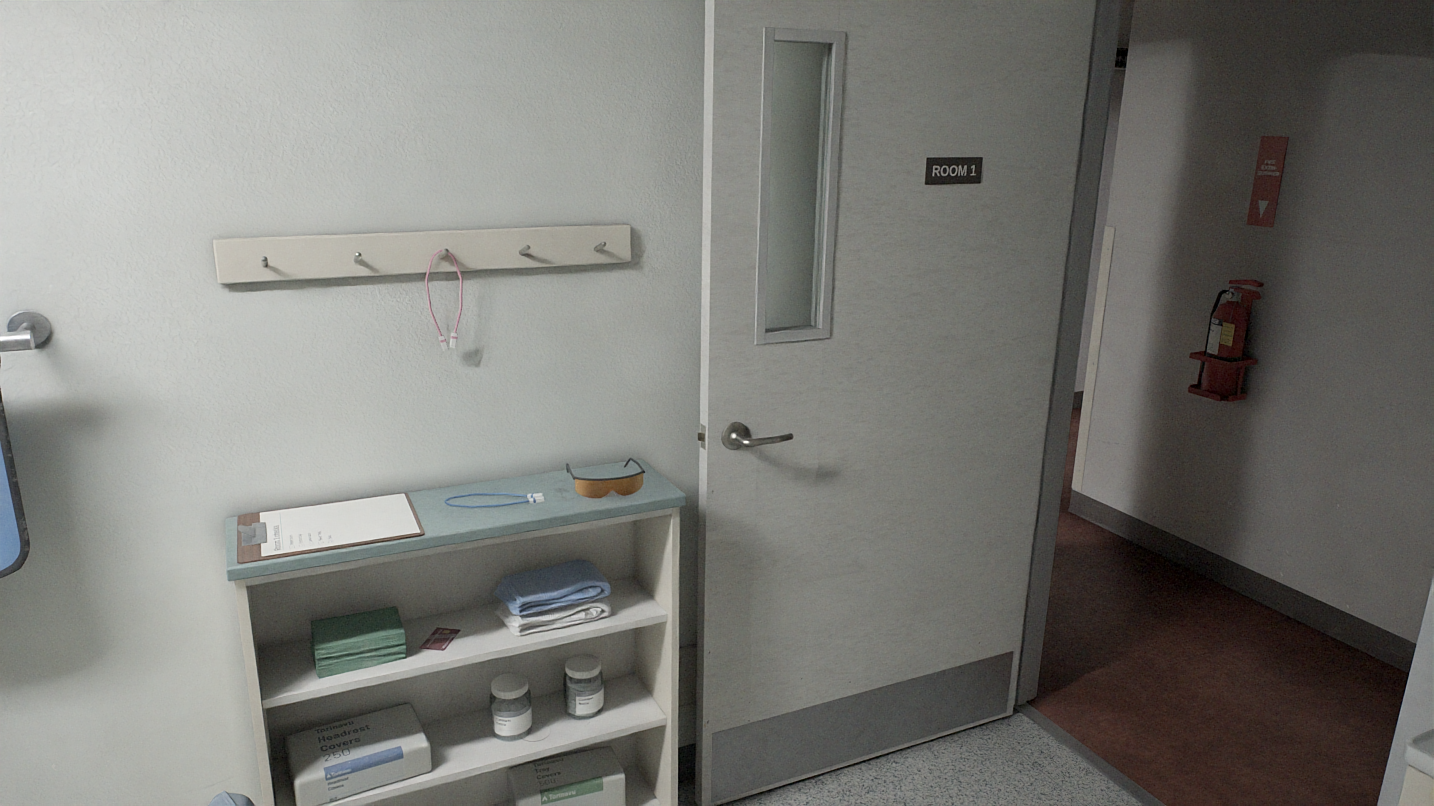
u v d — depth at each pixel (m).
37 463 1.742
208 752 2.007
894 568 2.496
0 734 1.831
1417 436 3.010
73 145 1.643
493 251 1.971
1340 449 3.229
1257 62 3.342
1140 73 3.771
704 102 1.992
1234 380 3.471
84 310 1.711
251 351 1.844
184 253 1.754
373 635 1.912
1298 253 3.285
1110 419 4.086
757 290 2.111
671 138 2.088
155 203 1.715
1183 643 3.261
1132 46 3.790
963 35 2.170
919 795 2.513
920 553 2.521
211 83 1.704
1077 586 3.648
